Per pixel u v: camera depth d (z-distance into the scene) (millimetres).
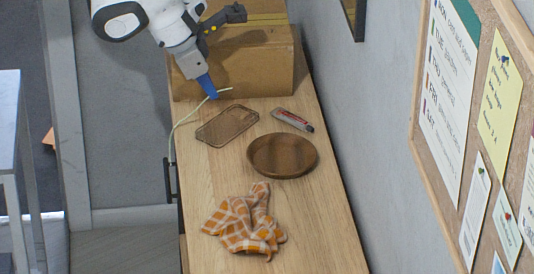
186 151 2481
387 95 1992
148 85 3241
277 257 2218
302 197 2362
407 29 1817
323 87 2646
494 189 1395
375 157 2130
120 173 3406
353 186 2367
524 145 1277
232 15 2385
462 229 1532
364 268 2196
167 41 2364
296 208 2334
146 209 3485
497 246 1400
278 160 2449
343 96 2405
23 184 3667
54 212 3559
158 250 3428
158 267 3370
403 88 1872
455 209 1574
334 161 2458
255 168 2404
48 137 3834
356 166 2320
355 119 2294
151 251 3424
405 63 1846
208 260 2210
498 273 1398
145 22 2322
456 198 1555
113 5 2302
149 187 3451
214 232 2261
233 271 2186
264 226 2218
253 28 2609
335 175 2420
